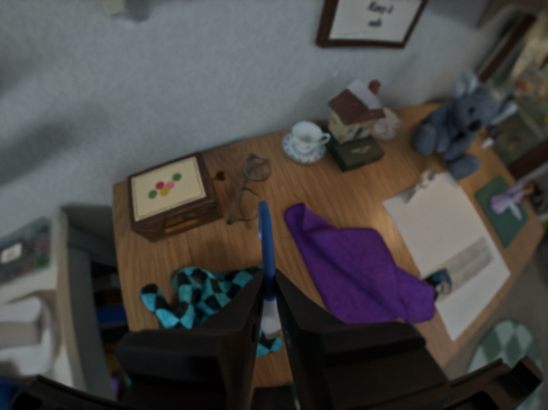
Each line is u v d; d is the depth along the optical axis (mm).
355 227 330
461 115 322
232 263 293
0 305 208
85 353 263
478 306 275
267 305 112
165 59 214
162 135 316
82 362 246
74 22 128
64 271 271
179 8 169
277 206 337
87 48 156
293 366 75
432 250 319
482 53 394
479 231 342
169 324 183
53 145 222
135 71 208
